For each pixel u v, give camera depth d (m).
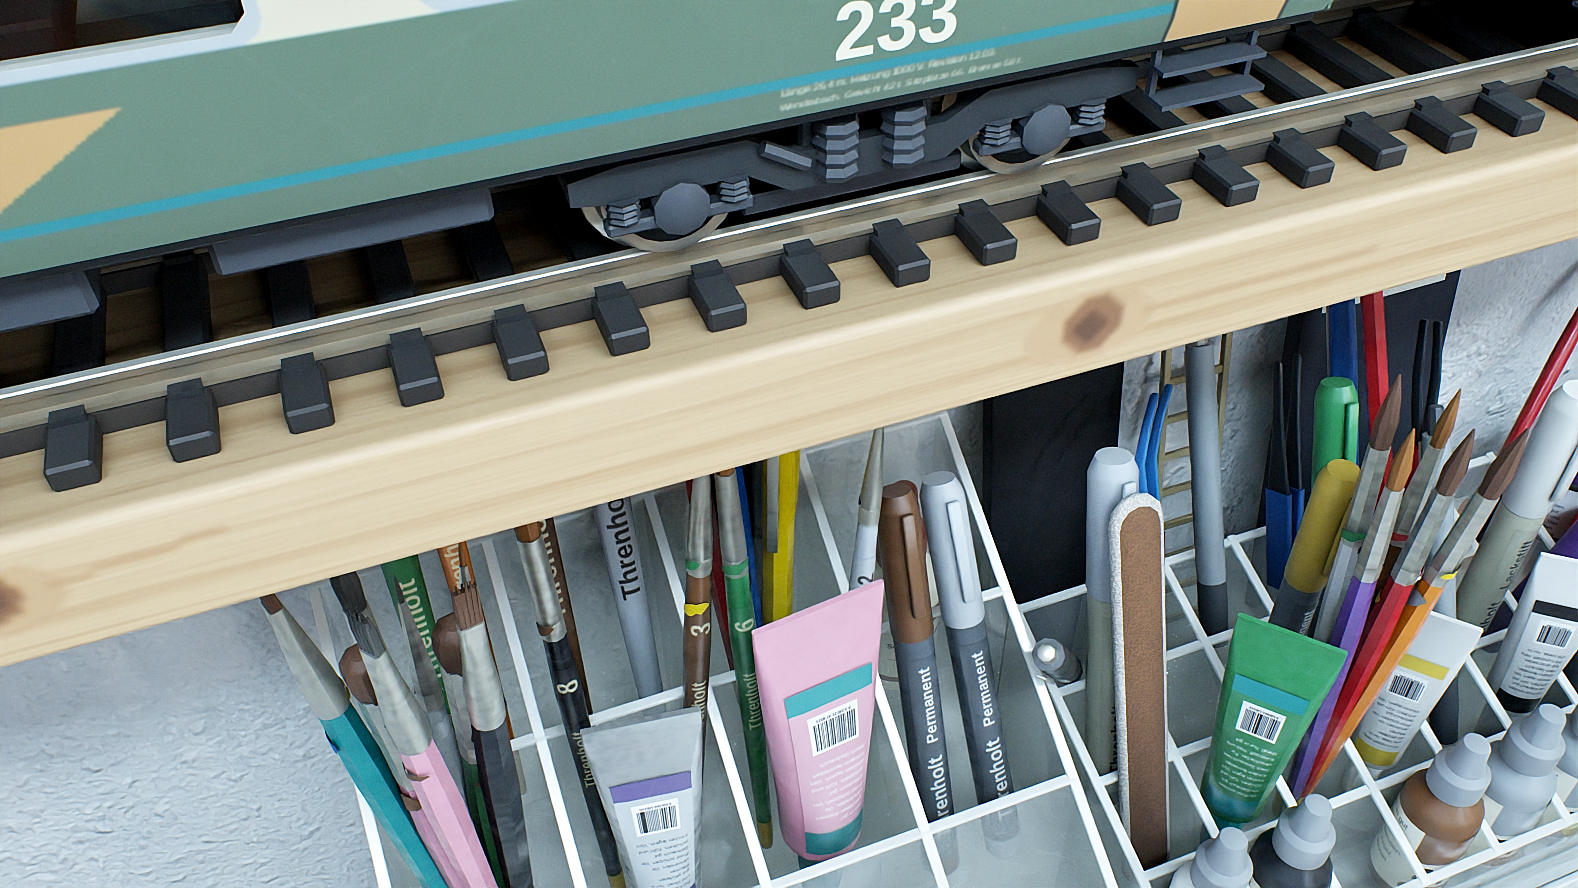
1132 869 0.412
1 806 0.411
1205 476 0.448
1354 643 0.386
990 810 0.386
